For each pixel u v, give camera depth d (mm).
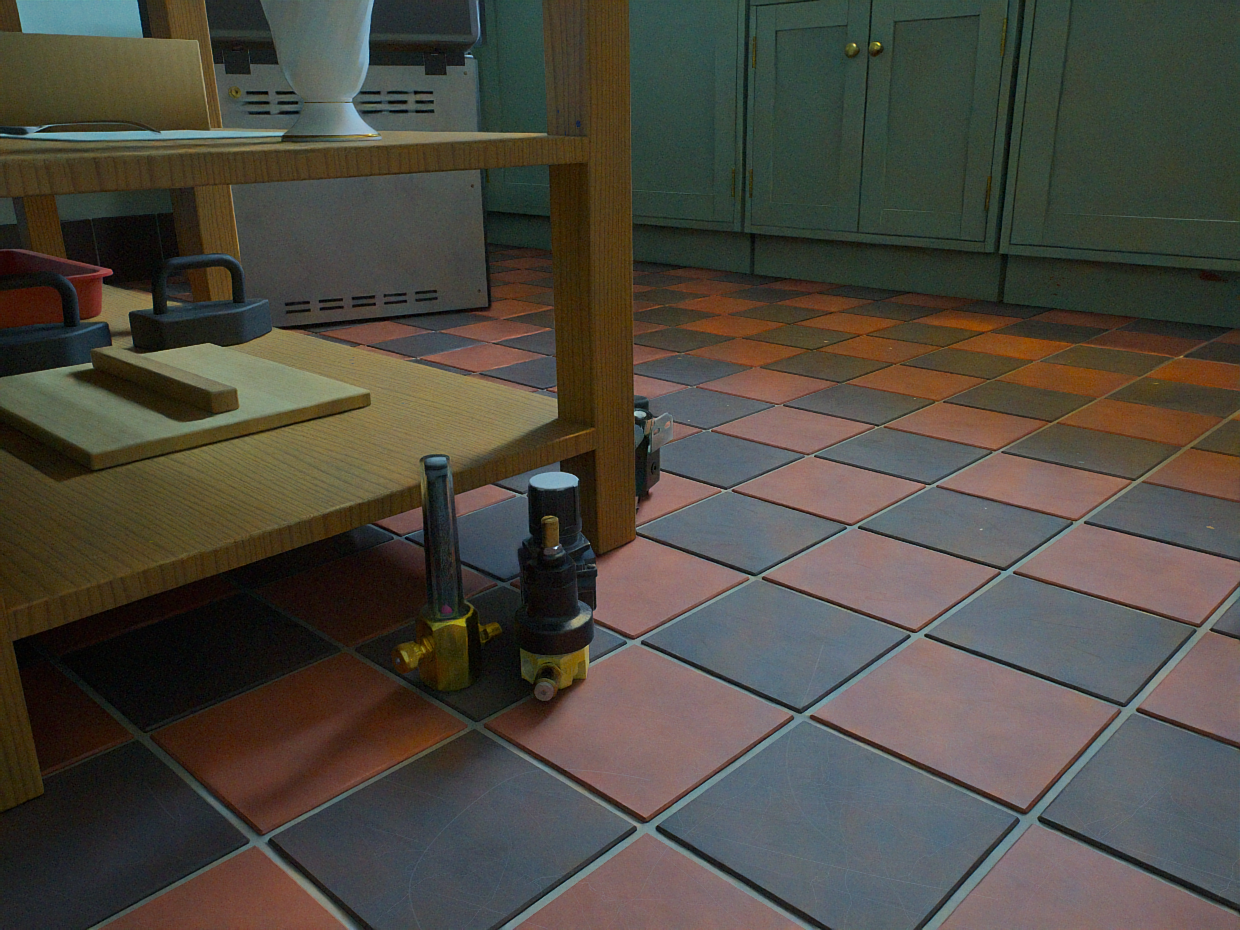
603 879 552
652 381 1540
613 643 792
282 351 1211
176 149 640
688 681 738
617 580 896
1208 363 1586
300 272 1913
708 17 2367
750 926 520
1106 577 889
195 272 1365
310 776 641
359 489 769
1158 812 599
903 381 1518
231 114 1793
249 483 785
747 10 2295
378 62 1874
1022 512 1030
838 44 2164
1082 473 1135
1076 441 1240
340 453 850
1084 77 1858
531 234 2993
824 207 2268
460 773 641
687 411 1387
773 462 1184
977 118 1995
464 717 704
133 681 752
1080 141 1887
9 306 1333
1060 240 1944
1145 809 602
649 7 2474
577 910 532
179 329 1190
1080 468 1154
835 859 565
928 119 2070
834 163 2235
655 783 629
